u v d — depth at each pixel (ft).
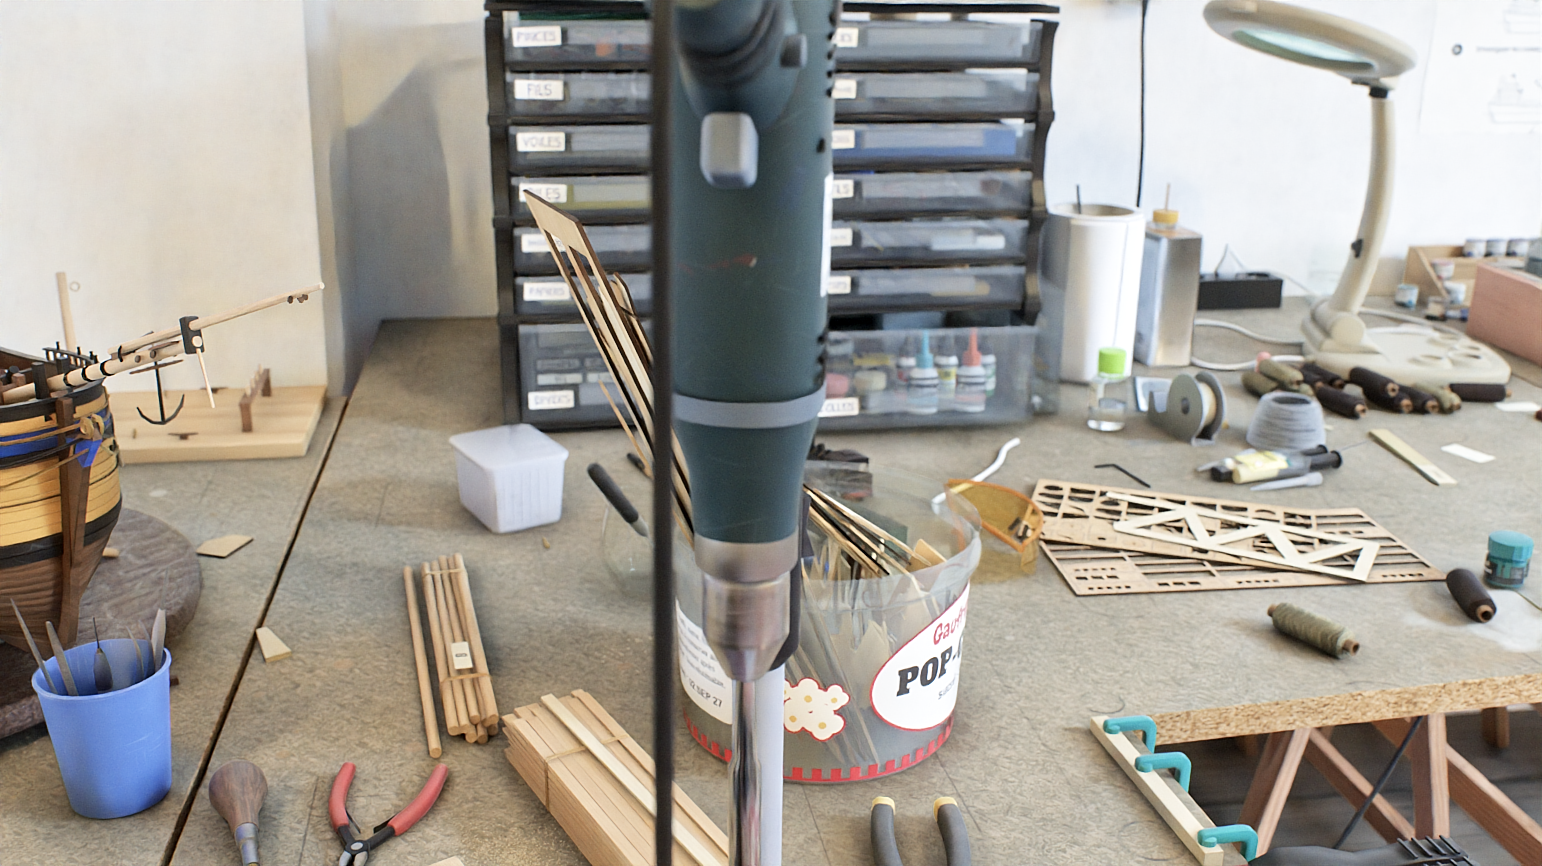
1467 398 5.662
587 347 5.801
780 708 1.918
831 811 2.980
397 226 6.626
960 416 5.436
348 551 4.191
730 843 1.806
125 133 5.369
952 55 4.989
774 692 1.899
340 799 2.940
